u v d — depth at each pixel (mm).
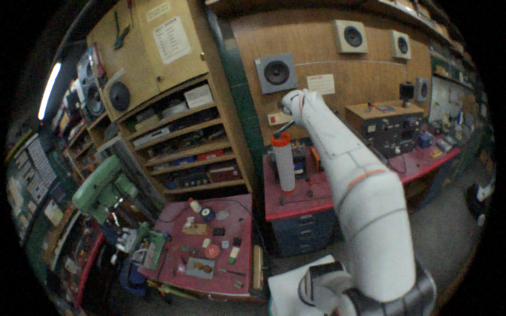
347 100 999
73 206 960
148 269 666
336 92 976
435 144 675
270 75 902
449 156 505
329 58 837
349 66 845
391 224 78
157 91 682
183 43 548
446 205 702
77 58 482
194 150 941
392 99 919
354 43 690
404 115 643
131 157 939
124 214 658
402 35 496
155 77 637
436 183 719
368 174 113
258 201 1263
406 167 710
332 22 656
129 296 954
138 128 865
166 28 489
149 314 797
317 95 314
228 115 859
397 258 60
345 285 139
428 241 634
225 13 688
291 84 916
